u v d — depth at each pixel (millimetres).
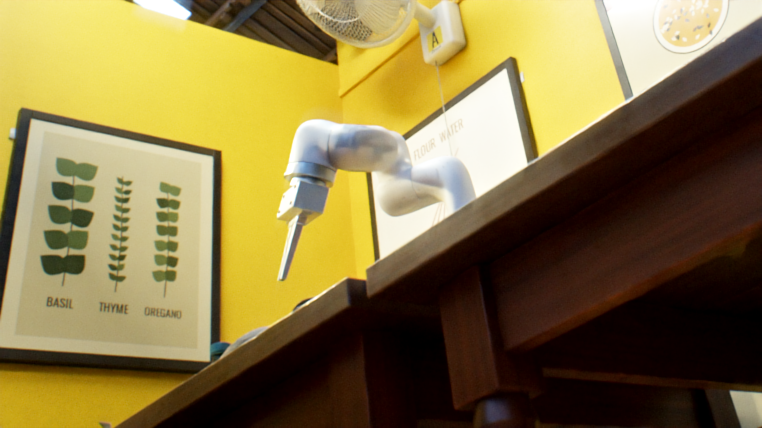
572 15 2642
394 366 947
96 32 2821
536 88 2646
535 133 2588
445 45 2908
